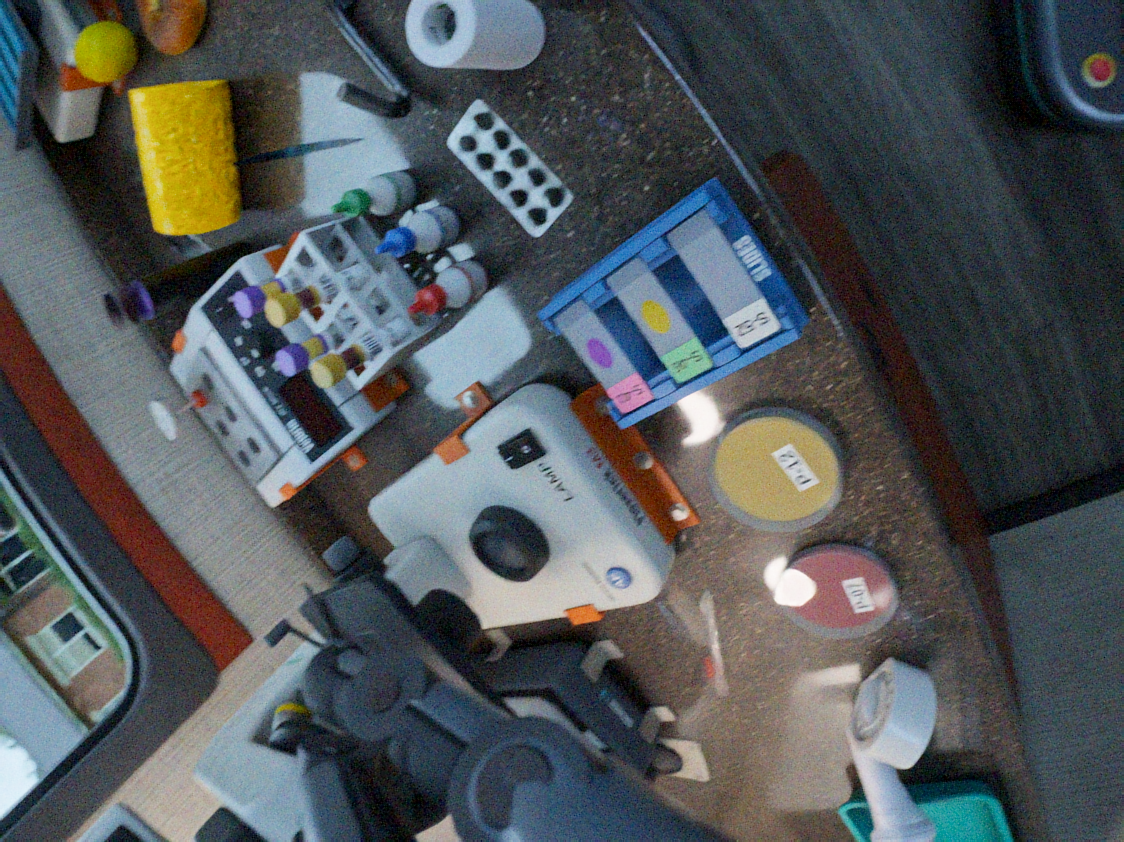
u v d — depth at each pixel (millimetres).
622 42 274
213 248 520
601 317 362
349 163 393
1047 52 557
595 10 270
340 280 375
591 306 335
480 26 235
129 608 463
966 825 461
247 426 476
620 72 283
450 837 608
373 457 563
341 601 317
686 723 565
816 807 553
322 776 90
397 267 419
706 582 447
